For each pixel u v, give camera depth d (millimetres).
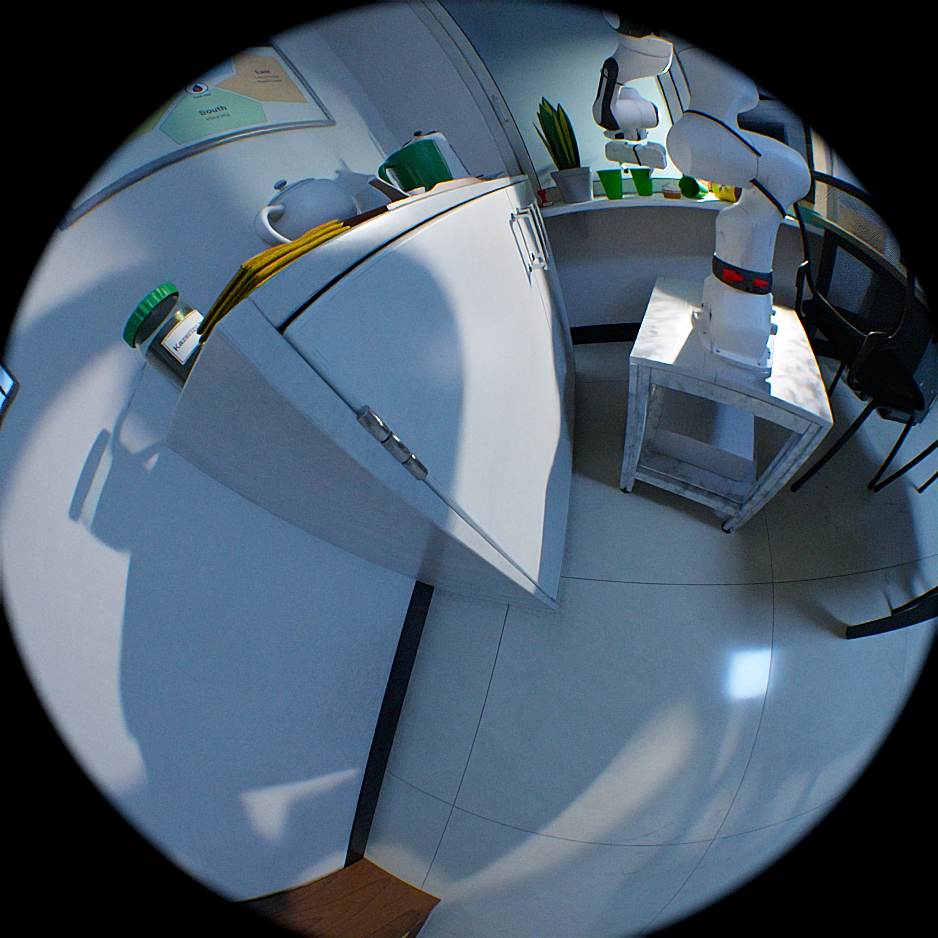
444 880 242
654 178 461
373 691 595
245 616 339
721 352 318
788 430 586
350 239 84
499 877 233
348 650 542
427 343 141
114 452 158
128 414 173
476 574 311
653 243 671
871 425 332
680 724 391
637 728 436
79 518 103
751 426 463
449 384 164
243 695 292
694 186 381
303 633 442
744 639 422
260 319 60
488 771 494
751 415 473
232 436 118
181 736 149
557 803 380
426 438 145
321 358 84
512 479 279
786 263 403
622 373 1018
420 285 131
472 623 759
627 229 665
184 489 265
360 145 387
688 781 278
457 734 585
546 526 456
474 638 732
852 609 228
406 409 129
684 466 597
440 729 606
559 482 579
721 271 258
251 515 371
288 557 434
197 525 282
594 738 464
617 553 703
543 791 415
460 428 178
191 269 203
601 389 1018
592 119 337
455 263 163
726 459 489
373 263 98
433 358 147
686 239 592
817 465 399
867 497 301
